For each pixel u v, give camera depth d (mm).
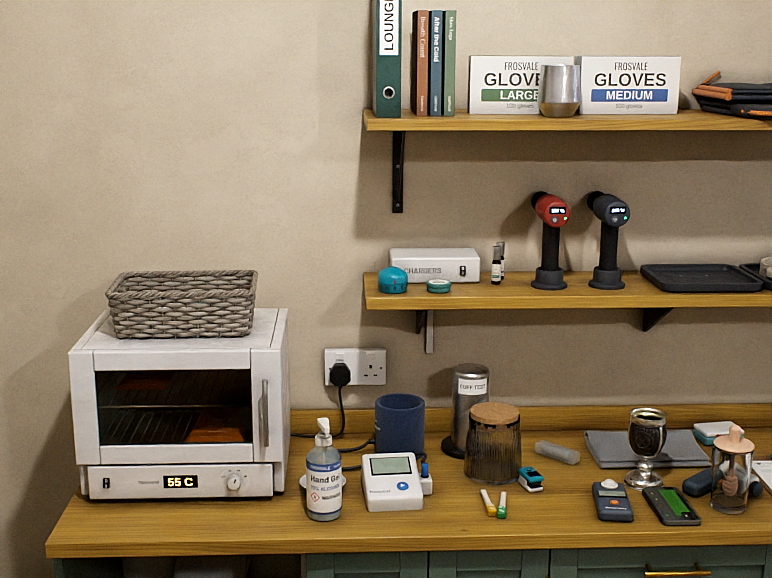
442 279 2192
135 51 2203
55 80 2210
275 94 2240
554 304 2137
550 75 1994
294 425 2416
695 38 2252
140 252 2312
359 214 2314
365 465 2103
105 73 2212
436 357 2407
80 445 2015
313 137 2267
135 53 2204
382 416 2245
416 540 1927
